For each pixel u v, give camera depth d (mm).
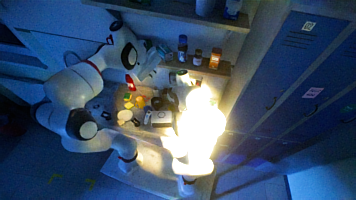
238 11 726
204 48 1036
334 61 626
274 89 802
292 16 511
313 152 1312
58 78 394
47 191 1712
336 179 1373
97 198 1726
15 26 1087
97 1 721
